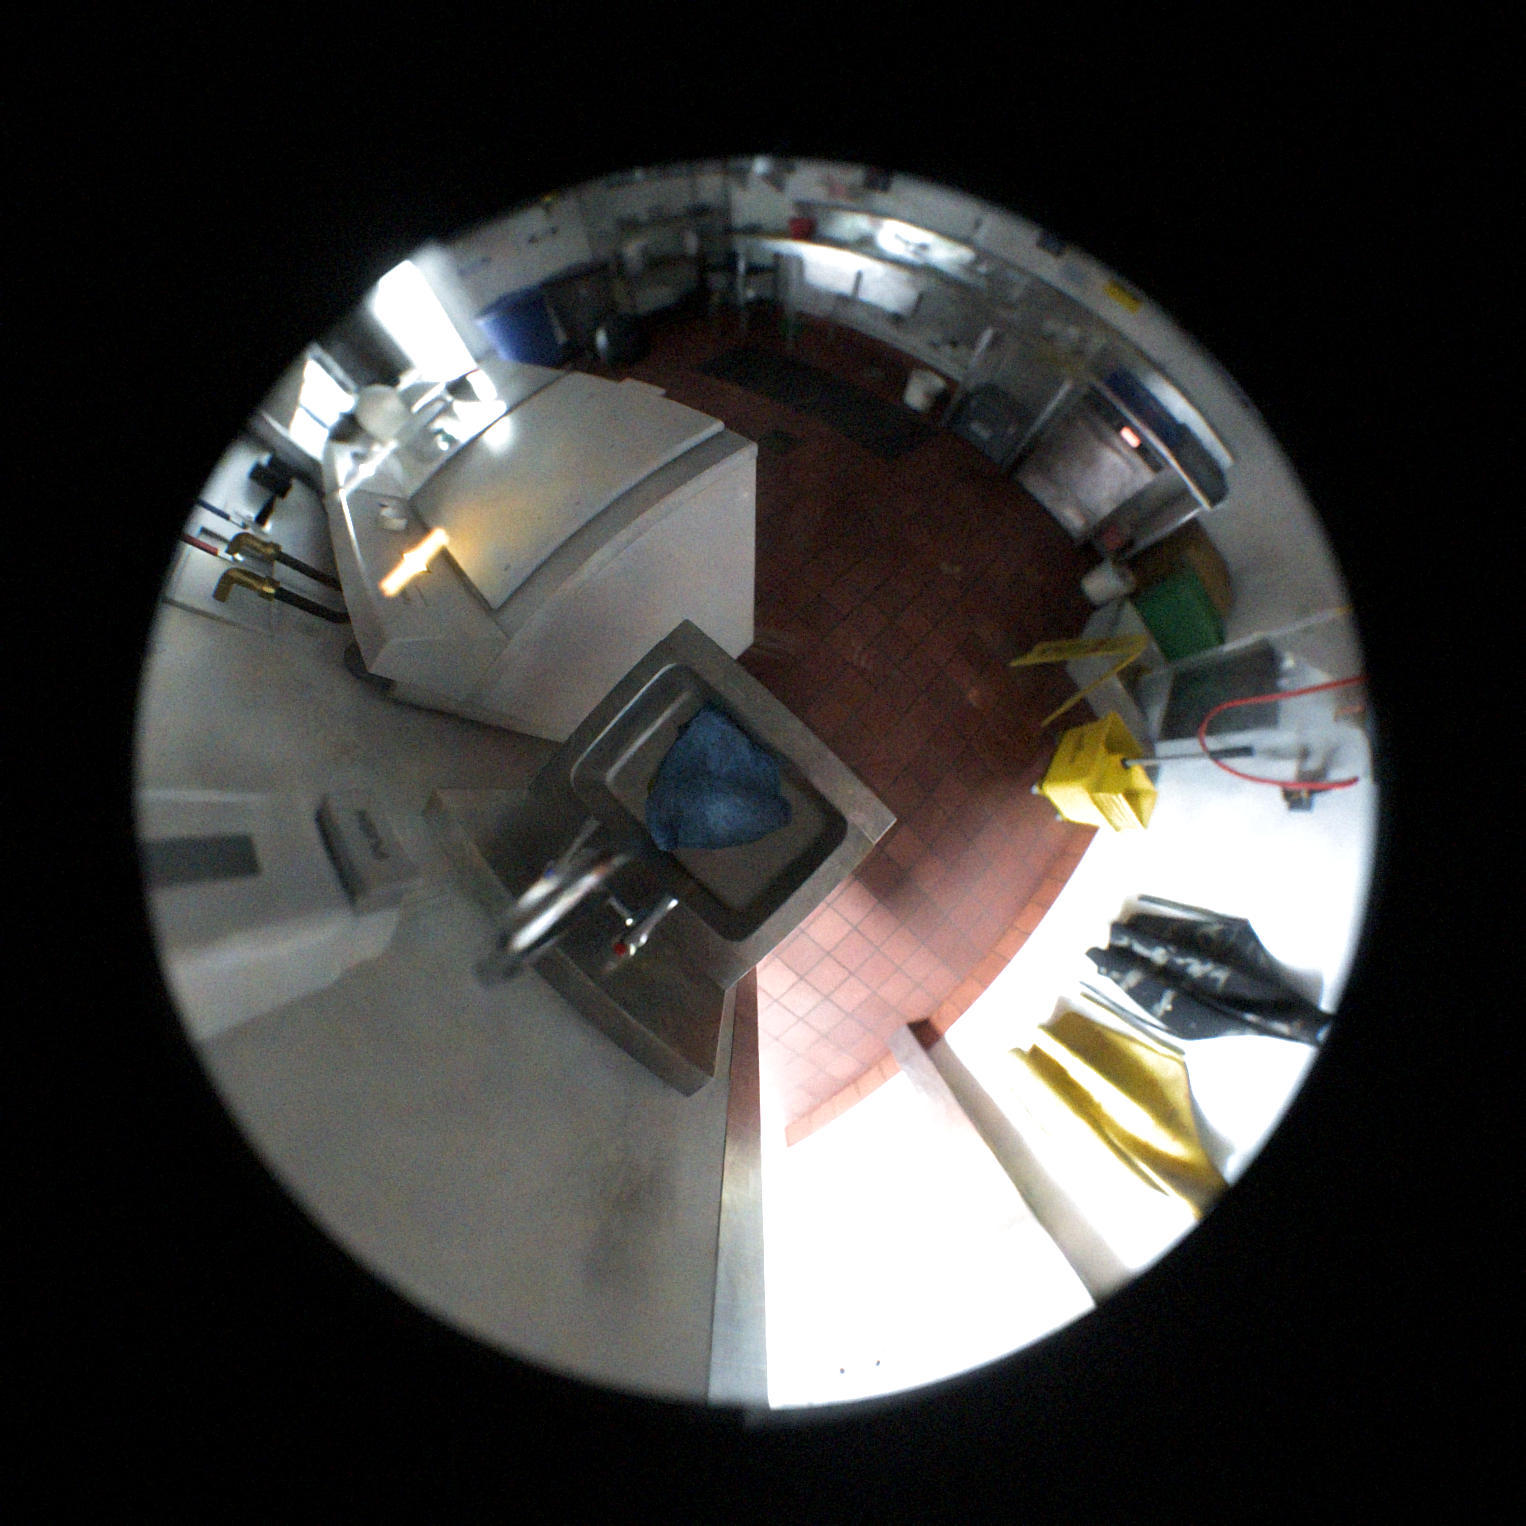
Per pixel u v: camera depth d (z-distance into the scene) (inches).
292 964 2.57
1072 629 53.61
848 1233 22.48
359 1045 3.65
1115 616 43.11
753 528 25.72
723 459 16.60
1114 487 34.65
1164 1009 16.91
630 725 20.23
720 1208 6.55
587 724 18.11
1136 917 29.53
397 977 6.01
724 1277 3.92
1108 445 28.58
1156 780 38.37
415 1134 3.17
